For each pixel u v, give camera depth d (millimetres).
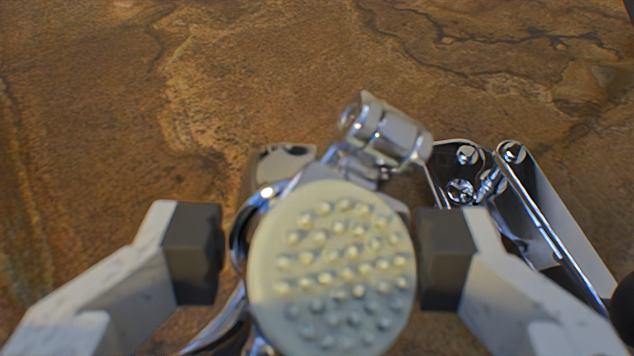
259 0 431
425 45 398
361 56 387
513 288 84
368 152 101
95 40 390
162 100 350
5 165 309
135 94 353
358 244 99
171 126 334
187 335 246
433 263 93
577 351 72
